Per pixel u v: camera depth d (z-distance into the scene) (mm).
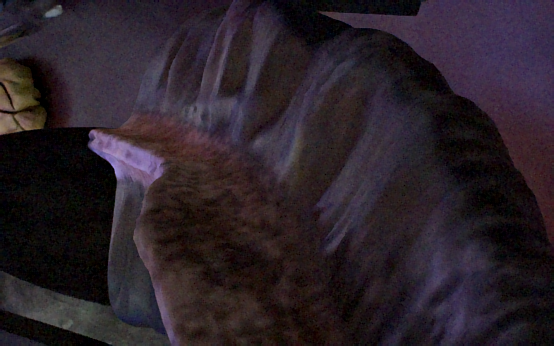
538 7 338
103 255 312
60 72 467
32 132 374
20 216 323
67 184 345
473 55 353
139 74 440
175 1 425
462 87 357
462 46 355
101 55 451
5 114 469
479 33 351
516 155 348
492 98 351
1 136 367
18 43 481
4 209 325
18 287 295
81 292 294
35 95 470
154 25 432
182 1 423
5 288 297
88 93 458
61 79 467
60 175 350
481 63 352
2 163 350
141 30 437
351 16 379
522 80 344
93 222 327
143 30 436
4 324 141
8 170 347
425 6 361
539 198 345
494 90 350
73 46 461
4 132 472
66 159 360
